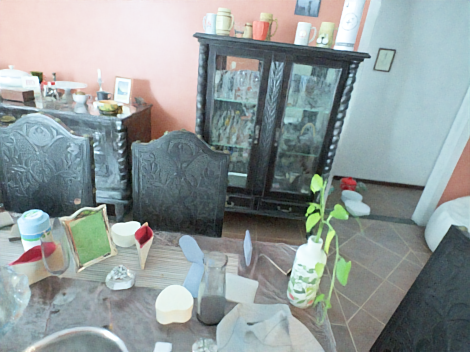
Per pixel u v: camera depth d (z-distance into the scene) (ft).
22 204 4.302
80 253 2.868
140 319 2.462
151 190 4.164
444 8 9.743
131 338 2.296
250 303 2.706
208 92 6.510
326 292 6.342
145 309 2.560
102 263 3.010
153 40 7.631
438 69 10.543
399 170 12.270
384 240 8.541
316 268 2.112
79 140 3.962
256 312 2.636
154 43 7.661
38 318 2.364
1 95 6.844
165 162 4.027
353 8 5.688
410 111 11.220
